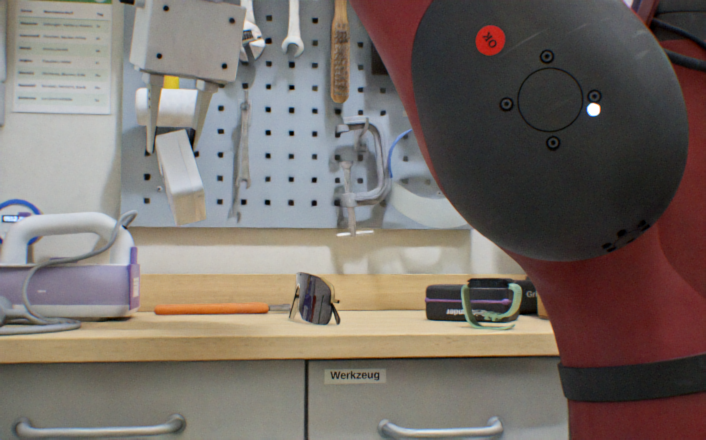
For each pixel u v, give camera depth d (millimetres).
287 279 1332
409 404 938
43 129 1306
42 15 1315
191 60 909
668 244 529
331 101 1359
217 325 1024
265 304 1250
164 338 876
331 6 1368
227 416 907
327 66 1361
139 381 895
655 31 542
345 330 955
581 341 557
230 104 1334
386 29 394
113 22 1332
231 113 1333
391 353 911
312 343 899
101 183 1314
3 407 873
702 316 517
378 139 1326
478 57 364
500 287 965
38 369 881
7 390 875
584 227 375
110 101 1324
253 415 911
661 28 535
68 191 1306
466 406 948
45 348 857
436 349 919
